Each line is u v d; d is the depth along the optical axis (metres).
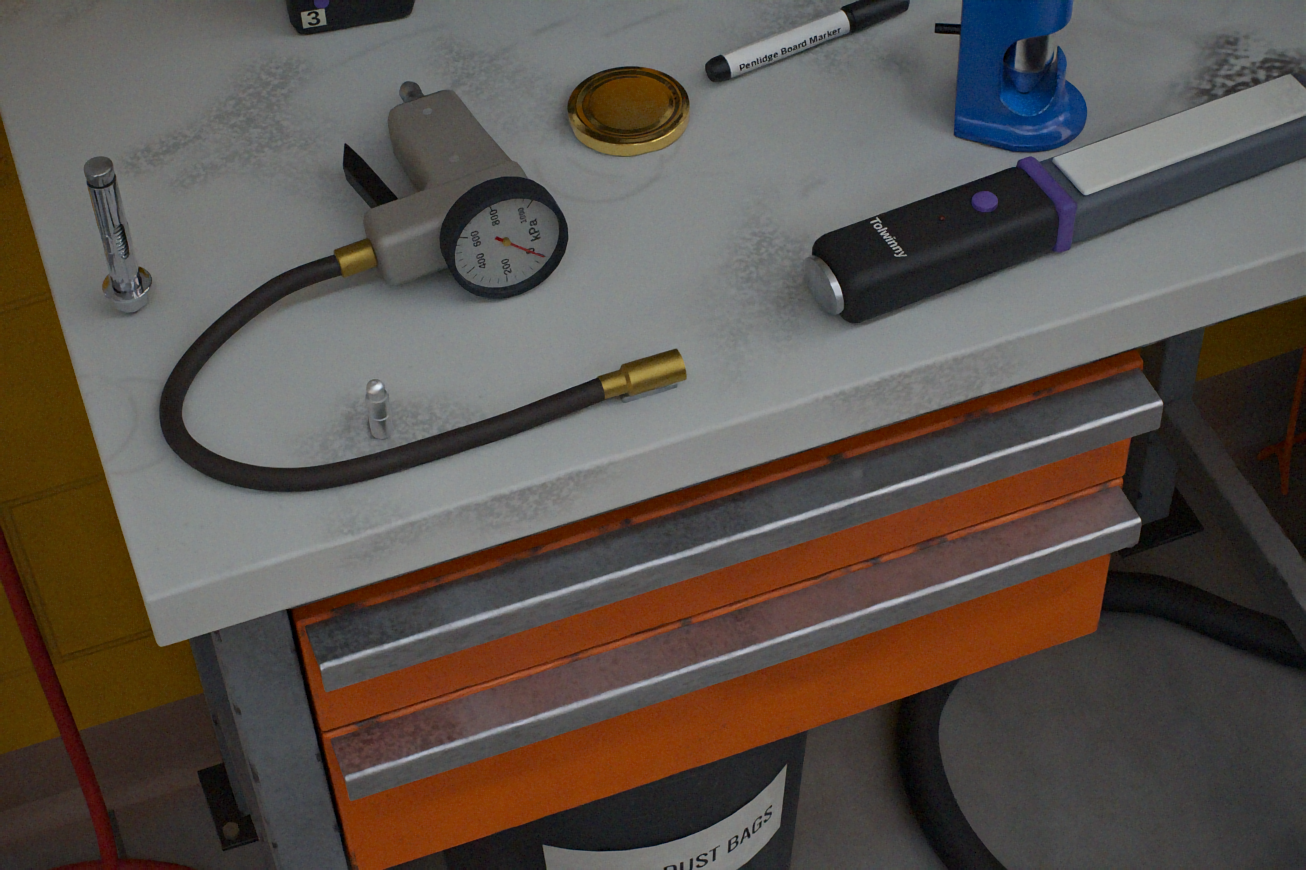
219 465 1.224
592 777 1.489
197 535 1.211
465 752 1.370
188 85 1.442
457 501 1.222
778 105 1.413
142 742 2.155
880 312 1.284
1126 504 1.464
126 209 1.371
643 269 1.327
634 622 1.393
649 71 1.420
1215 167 1.334
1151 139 1.334
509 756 1.442
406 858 1.479
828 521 1.341
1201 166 1.330
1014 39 1.338
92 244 1.353
